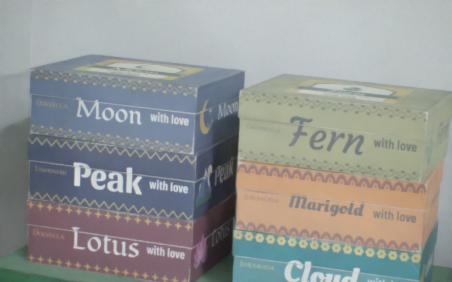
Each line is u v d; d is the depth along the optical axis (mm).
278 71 1183
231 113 1113
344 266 1010
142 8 1216
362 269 1006
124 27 1225
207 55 1203
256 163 1016
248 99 1014
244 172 1019
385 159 984
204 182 1064
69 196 1079
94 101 1057
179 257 1056
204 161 1054
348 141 992
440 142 1043
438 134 1028
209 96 1050
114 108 1052
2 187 1236
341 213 1004
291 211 1015
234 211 1158
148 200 1055
